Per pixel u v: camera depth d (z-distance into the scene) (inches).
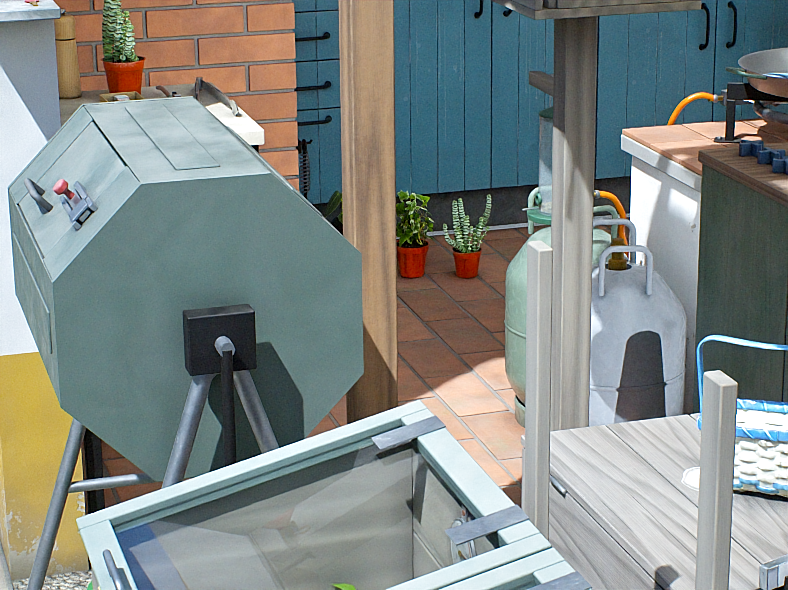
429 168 233.90
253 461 99.18
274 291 114.26
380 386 140.41
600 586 117.07
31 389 144.75
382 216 136.66
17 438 145.53
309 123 225.94
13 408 144.76
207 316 110.66
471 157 235.08
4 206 140.18
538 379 91.63
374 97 133.95
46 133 139.55
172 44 172.41
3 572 150.33
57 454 146.82
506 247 234.05
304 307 115.11
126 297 111.71
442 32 229.41
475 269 221.94
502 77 233.27
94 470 148.91
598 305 159.95
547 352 91.34
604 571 116.20
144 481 141.85
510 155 236.51
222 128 123.37
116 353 112.50
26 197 126.12
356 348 116.86
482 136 234.71
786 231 142.67
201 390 112.08
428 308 211.72
